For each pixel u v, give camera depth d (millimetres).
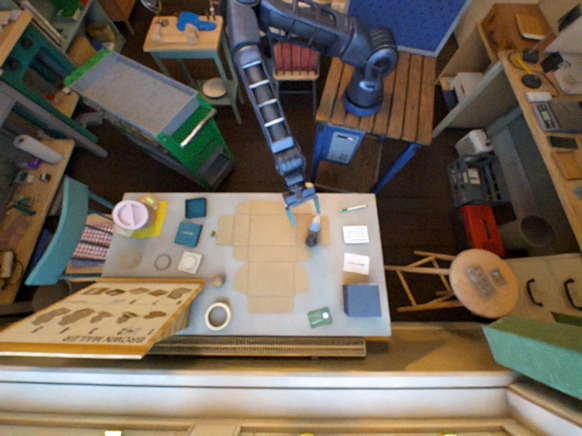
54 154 1555
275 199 898
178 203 893
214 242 840
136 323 548
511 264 1174
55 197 1582
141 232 853
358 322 748
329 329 741
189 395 585
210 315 756
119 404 578
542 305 1018
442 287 1501
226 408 576
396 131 913
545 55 1191
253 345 778
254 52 543
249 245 833
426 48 1034
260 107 578
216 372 609
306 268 807
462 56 1826
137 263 814
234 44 529
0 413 562
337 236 847
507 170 1739
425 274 1530
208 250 830
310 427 543
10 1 1357
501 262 911
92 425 544
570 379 434
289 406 577
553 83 1124
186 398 583
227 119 1978
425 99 970
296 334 736
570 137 1011
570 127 981
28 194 1520
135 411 573
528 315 1082
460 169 1643
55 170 1583
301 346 777
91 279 1087
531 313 1068
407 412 572
